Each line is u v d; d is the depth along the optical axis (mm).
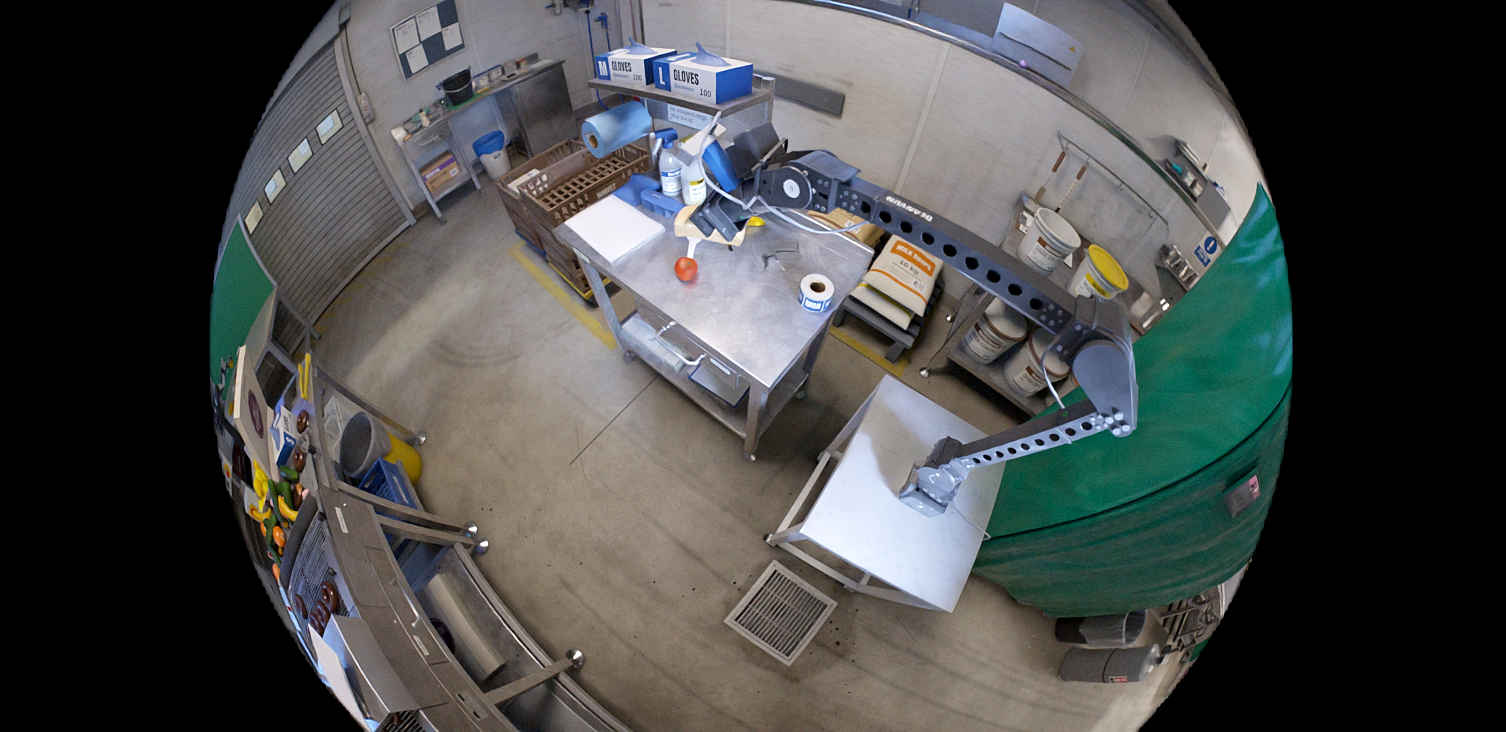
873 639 1123
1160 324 554
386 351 1692
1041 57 1708
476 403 1577
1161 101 1238
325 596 286
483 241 2252
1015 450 439
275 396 1291
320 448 545
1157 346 549
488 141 2575
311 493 448
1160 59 891
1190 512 288
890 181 1739
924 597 579
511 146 2983
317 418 597
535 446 1493
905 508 684
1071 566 657
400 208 2220
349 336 1729
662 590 1217
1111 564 524
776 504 1434
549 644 1026
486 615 882
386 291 1977
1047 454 884
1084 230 1159
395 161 1960
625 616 1143
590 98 3391
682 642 1106
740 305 904
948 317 2006
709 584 1244
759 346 841
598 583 1204
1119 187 878
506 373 1684
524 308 1919
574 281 1769
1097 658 709
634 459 1505
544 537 1278
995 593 1188
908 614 1174
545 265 2112
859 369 1802
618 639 1086
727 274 959
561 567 1219
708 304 901
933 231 335
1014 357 1441
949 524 662
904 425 787
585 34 2738
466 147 2553
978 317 1335
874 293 1687
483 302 1935
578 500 1384
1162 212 784
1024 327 1351
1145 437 483
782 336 859
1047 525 679
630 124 963
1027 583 910
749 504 1430
